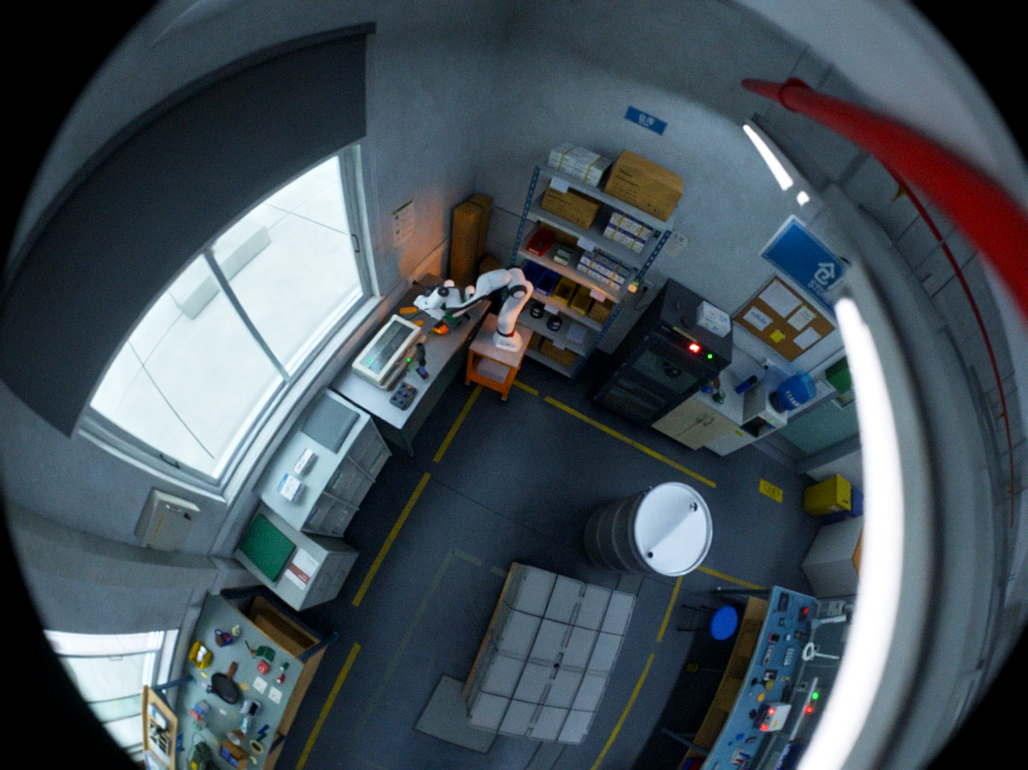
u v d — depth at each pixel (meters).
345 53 0.648
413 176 1.616
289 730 1.161
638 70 1.257
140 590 0.555
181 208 0.498
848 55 0.096
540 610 1.801
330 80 0.698
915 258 1.094
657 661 2.210
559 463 2.878
